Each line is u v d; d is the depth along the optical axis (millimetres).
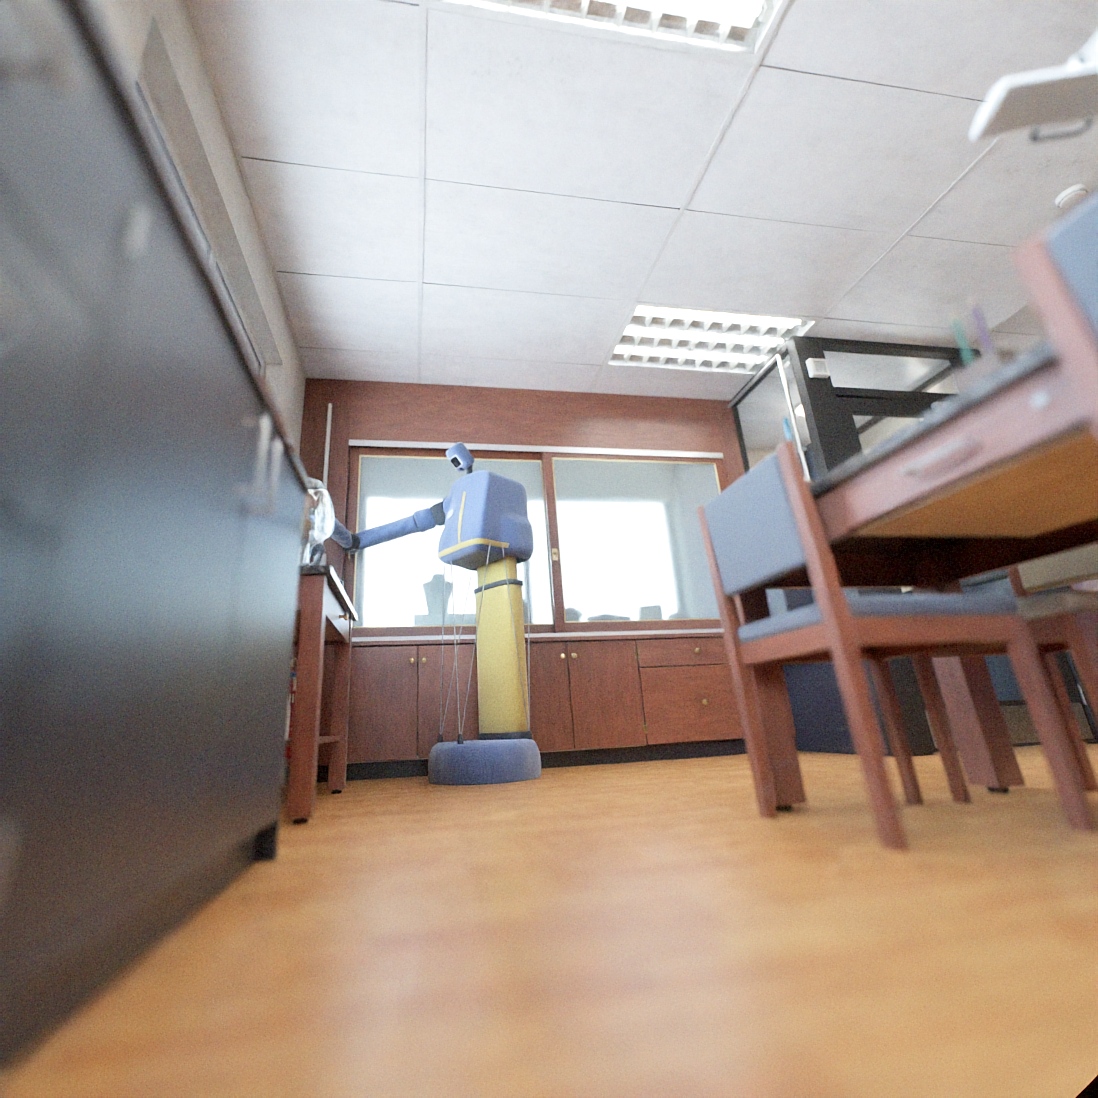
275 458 1041
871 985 531
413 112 2112
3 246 402
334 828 1533
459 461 3157
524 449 3737
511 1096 400
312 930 752
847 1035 453
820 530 1190
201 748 772
